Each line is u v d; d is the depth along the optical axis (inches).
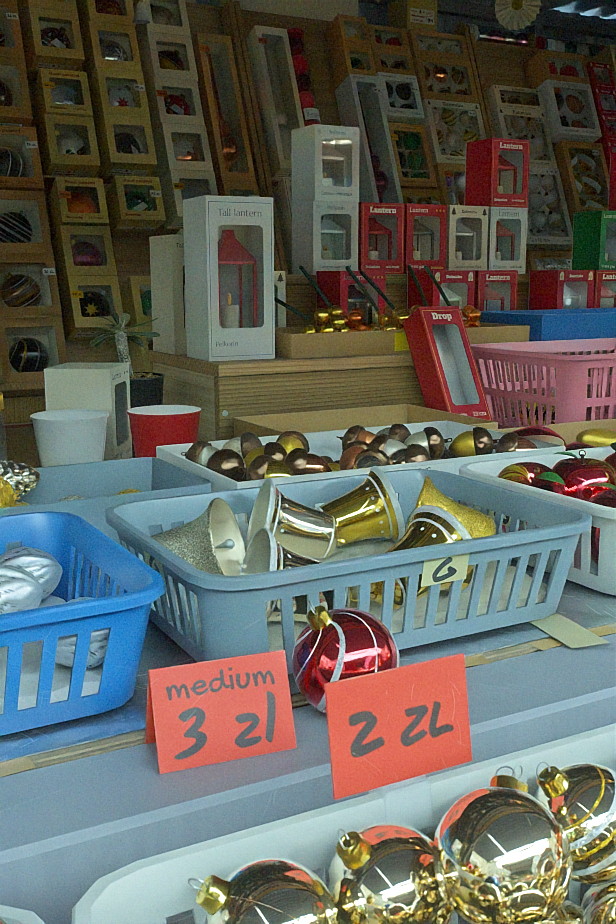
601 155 135.35
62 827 14.37
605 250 69.98
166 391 50.65
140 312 99.62
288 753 16.56
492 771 13.77
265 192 111.61
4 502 27.03
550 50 140.65
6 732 16.95
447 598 21.93
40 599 20.05
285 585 18.71
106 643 17.58
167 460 33.73
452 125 126.98
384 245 60.88
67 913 14.29
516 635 21.76
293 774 15.89
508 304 60.63
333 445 38.11
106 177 104.21
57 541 22.98
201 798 15.16
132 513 24.03
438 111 126.55
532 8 111.42
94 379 40.06
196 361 46.47
